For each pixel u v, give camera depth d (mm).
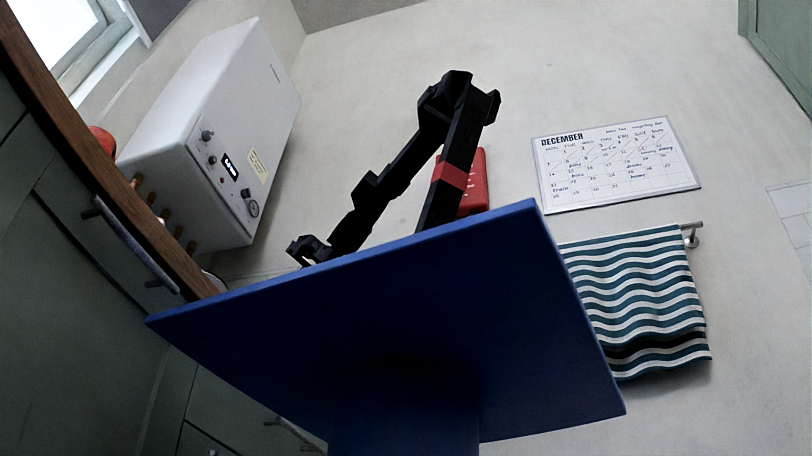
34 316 419
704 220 1179
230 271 1584
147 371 571
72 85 1264
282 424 764
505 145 1594
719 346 955
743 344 935
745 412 837
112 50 1419
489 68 1924
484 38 2100
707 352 919
